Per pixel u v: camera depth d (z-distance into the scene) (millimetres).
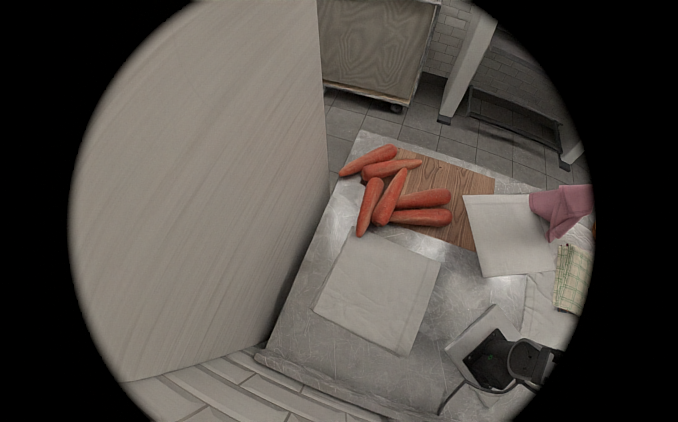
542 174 1569
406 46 1280
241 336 383
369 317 439
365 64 1489
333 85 1730
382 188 526
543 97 1551
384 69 1471
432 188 554
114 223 123
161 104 127
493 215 521
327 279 471
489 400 374
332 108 1837
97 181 105
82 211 100
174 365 220
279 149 297
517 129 1521
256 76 202
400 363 423
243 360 372
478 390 363
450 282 474
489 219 518
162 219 159
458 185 555
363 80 1612
